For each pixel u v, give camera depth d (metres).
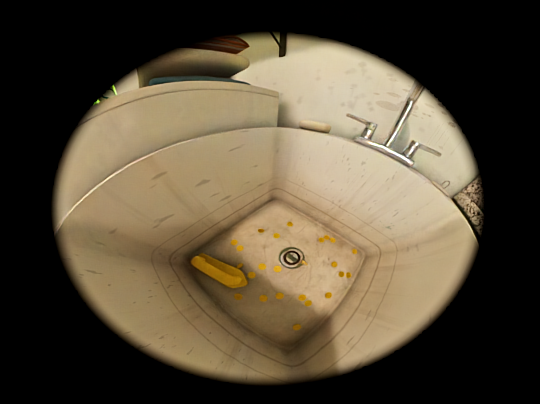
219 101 0.107
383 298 0.094
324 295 0.200
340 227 0.306
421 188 0.090
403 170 0.104
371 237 0.235
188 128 0.116
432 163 0.079
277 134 0.216
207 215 0.237
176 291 0.127
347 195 0.228
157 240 0.159
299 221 0.373
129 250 0.103
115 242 0.081
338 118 0.180
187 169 0.139
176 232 0.191
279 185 0.377
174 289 0.128
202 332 0.069
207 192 0.199
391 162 0.114
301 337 0.113
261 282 0.233
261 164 0.258
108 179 0.053
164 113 0.071
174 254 0.214
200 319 0.097
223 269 0.225
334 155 0.188
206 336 0.064
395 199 0.142
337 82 0.092
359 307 0.118
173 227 0.179
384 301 0.086
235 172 0.218
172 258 0.206
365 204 0.204
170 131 0.100
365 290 0.152
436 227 0.078
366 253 0.266
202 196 0.195
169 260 0.194
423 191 0.088
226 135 0.144
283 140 0.235
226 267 0.230
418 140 0.079
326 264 0.265
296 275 0.247
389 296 0.087
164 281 0.126
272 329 0.136
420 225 0.112
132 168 0.074
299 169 0.279
